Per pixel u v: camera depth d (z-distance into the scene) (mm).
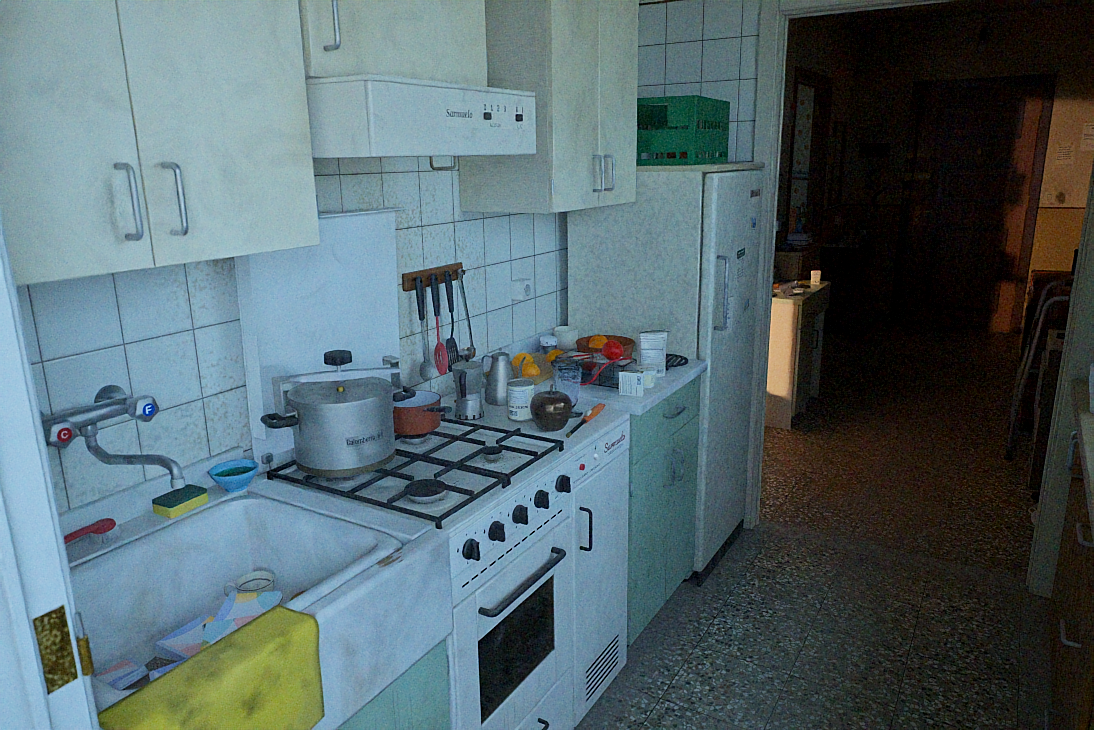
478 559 1559
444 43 1708
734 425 3015
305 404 1647
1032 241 6565
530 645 2088
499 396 2255
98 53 1089
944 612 2731
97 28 1084
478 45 1811
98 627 1386
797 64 5362
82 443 1464
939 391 5210
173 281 1582
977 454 4131
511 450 1849
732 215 2692
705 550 2886
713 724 2215
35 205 1043
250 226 1336
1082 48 6120
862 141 6985
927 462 4036
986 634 2605
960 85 6574
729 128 3020
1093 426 1965
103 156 1112
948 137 6706
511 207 2258
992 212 6675
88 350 1453
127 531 1494
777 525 3381
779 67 2888
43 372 1390
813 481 3827
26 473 780
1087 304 2549
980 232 6754
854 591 2869
